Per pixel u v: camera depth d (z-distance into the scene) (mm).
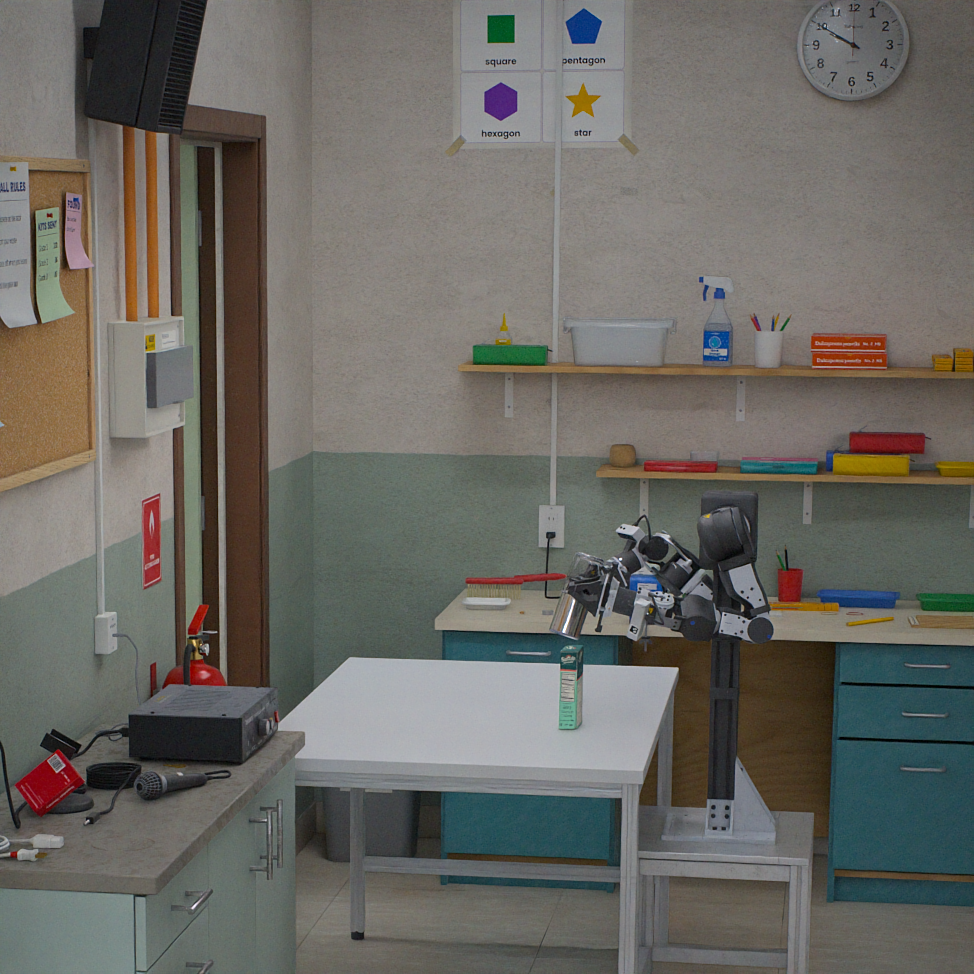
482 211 7441
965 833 7001
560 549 7593
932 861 7030
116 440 5561
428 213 7466
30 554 4994
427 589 7678
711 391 7436
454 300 7502
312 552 7701
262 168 6803
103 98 5150
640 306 7422
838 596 7300
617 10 7274
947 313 7291
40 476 4965
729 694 5828
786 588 7379
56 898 4254
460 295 7497
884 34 7154
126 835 4488
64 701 5251
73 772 4603
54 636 5168
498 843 7212
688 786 7636
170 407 5728
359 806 6667
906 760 6988
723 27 7239
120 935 4249
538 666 6519
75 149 5190
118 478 5588
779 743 7568
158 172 5822
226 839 4791
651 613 5607
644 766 5373
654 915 6602
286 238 7184
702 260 7370
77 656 5331
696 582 5950
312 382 7610
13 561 4892
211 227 6838
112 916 4244
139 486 5759
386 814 7468
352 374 7591
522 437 7547
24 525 4950
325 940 6732
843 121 7236
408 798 7454
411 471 7618
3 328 4739
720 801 5871
